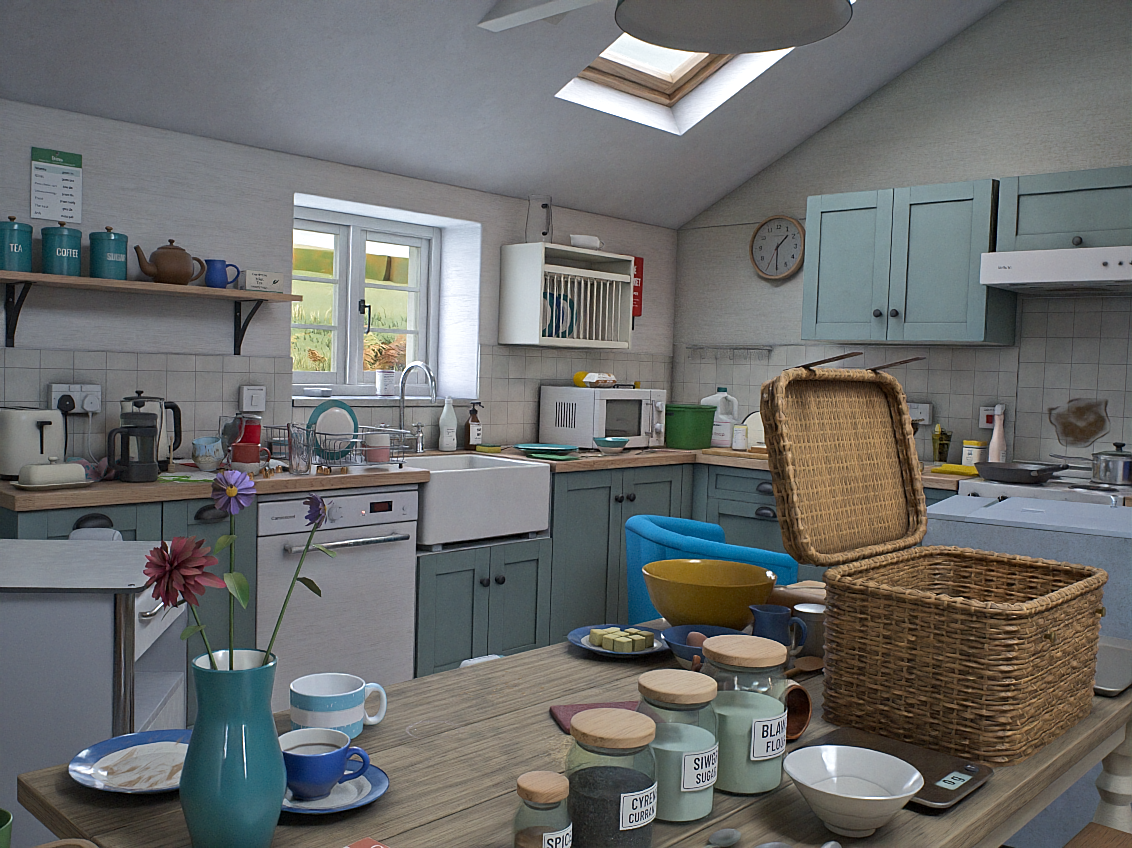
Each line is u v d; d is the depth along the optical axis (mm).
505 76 3623
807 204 4429
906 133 4449
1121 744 1907
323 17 3067
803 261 4802
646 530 3352
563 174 4413
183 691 2134
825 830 1159
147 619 1830
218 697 1020
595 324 4835
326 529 3186
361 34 3190
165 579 1054
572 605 4024
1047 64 4038
